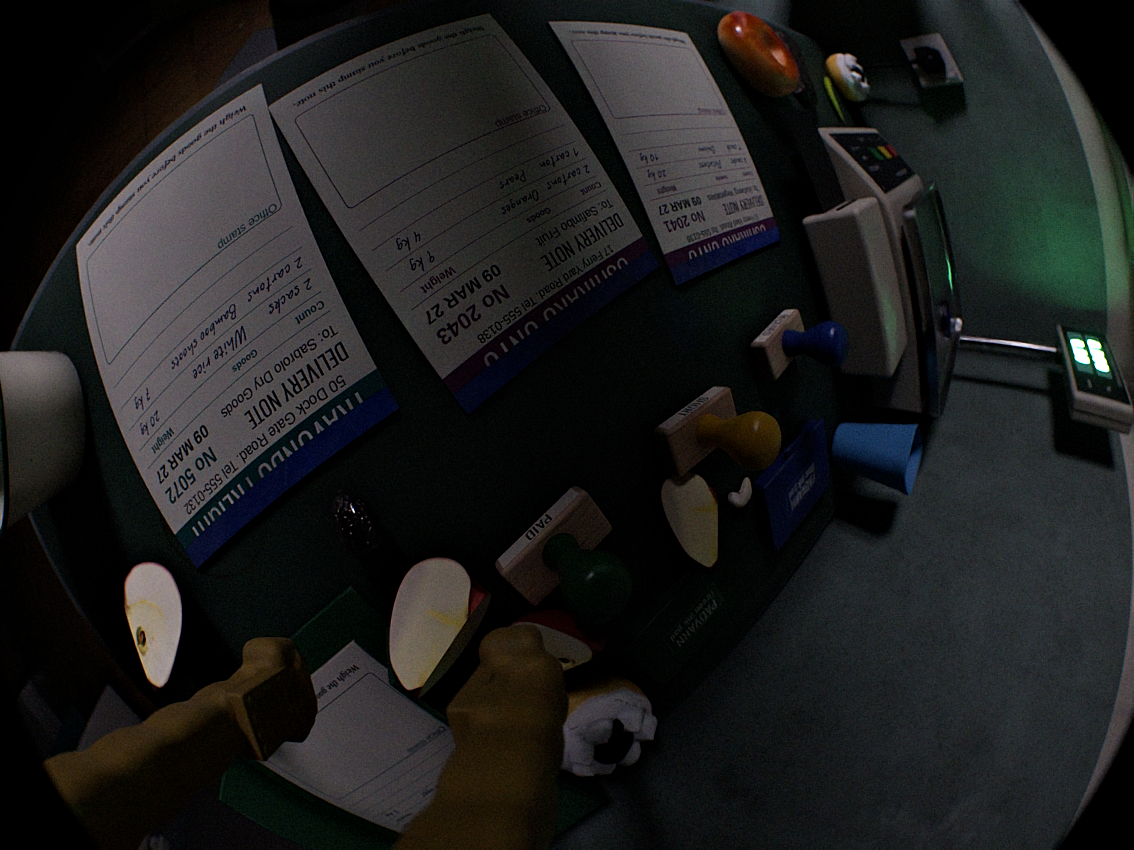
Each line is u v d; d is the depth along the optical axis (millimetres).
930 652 219
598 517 211
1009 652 149
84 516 79
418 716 193
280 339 137
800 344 251
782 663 315
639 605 266
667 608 257
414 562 187
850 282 265
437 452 184
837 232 247
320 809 163
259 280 125
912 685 209
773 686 300
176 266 98
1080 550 124
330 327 147
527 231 182
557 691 75
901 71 246
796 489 313
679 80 204
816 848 147
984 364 409
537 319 194
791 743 243
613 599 158
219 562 134
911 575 292
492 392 189
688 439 232
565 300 199
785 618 355
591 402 219
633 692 238
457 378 180
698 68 209
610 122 189
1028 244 232
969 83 150
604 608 157
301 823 134
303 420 148
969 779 100
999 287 333
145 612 89
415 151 146
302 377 145
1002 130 155
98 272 65
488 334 183
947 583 253
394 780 190
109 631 85
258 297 127
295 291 136
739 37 191
